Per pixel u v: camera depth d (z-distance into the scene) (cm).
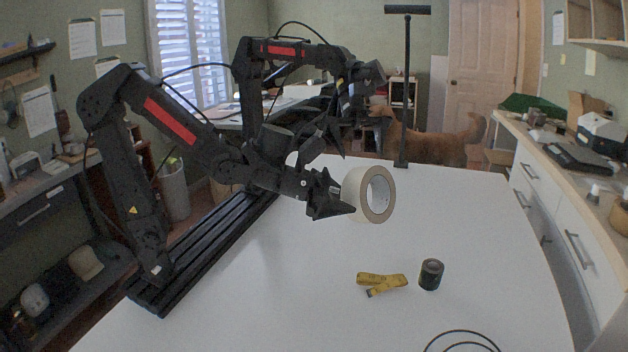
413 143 228.0
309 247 68.0
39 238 123.3
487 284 51.4
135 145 165.6
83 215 157.2
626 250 32.4
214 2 241.8
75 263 119.6
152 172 185.2
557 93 154.3
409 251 64.3
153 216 45.7
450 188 91.7
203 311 50.0
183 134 42.5
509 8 222.3
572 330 44.2
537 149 87.4
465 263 58.3
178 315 48.6
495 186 91.0
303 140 247.5
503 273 53.4
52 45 104.5
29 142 113.2
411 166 110.2
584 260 48.7
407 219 76.6
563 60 138.4
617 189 54.7
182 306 50.8
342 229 74.2
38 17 95.9
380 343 42.7
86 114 34.4
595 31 65.9
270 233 73.8
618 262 32.0
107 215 166.3
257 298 53.5
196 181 269.4
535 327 38.5
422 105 322.5
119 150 39.8
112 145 39.1
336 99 227.7
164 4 184.9
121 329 43.5
